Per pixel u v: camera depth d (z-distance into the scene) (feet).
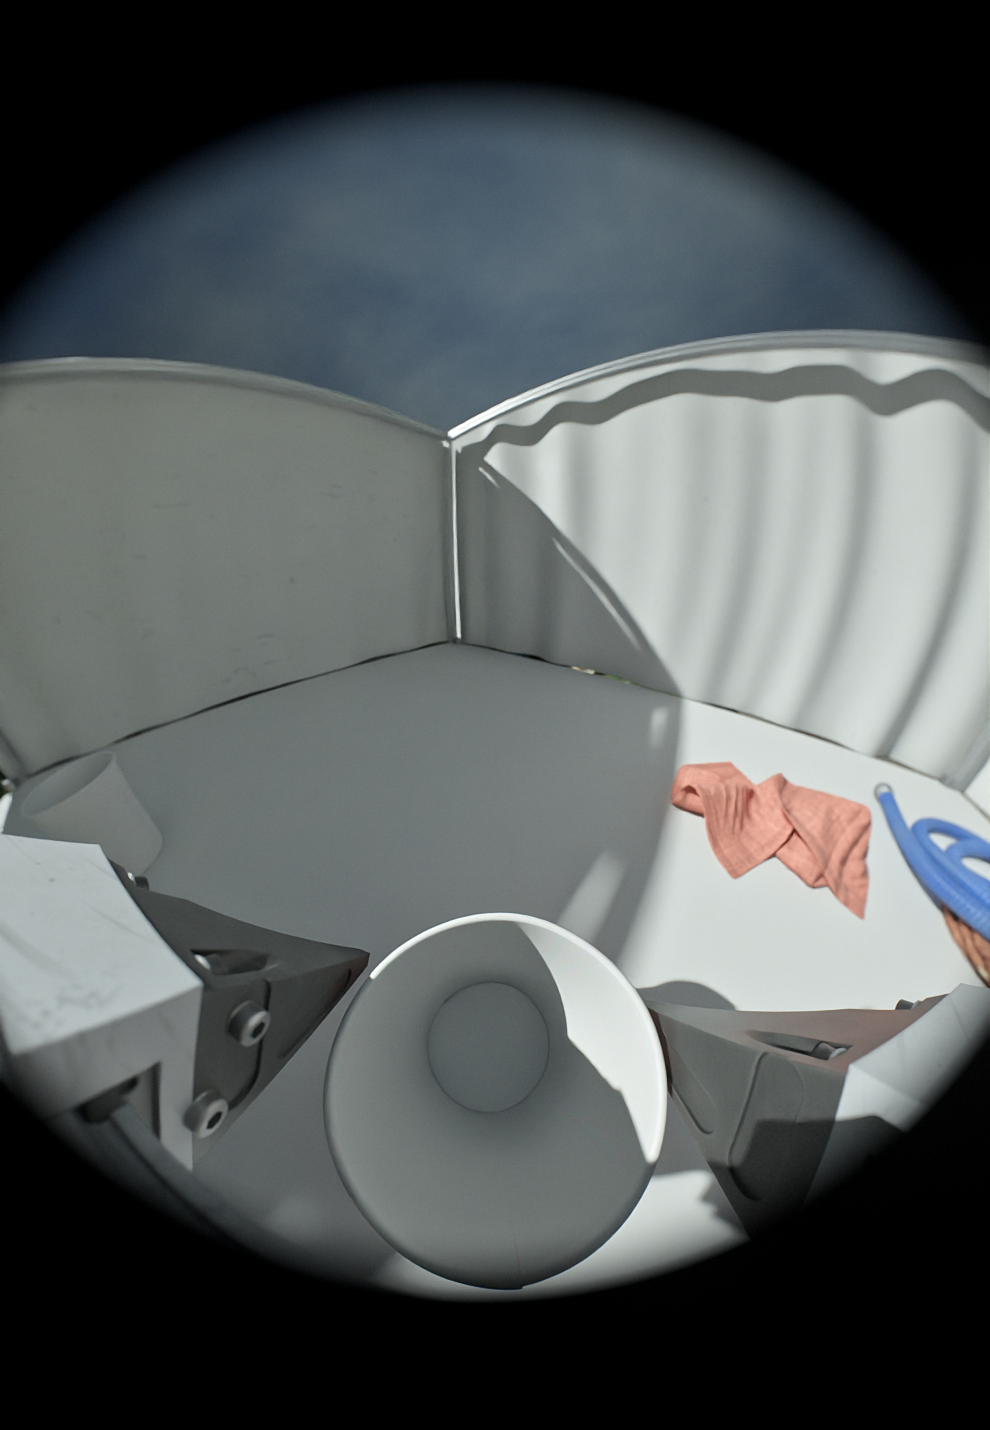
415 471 1.750
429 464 1.830
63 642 0.467
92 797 0.228
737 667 1.073
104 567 0.570
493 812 0.653
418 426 1.488
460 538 2.162
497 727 1.065
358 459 1.406
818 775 0.566
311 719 1.109
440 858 0.521
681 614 1.187
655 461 0.977
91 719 0.626
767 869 0.357
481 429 1.603
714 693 1.189
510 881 0.467
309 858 0.483
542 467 1.455
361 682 1.558
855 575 0.511
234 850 0.453
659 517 1.093
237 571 1.136
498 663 1.895
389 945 0.335
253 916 0.326
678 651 1.259
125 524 0.580
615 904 0.392
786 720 0.906
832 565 0.573
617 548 1.348
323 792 0.692
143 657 0.830
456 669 1.772
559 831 0.584
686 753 0.827
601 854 0.508
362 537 1.686
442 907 0.413
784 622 0.834
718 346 0.424
